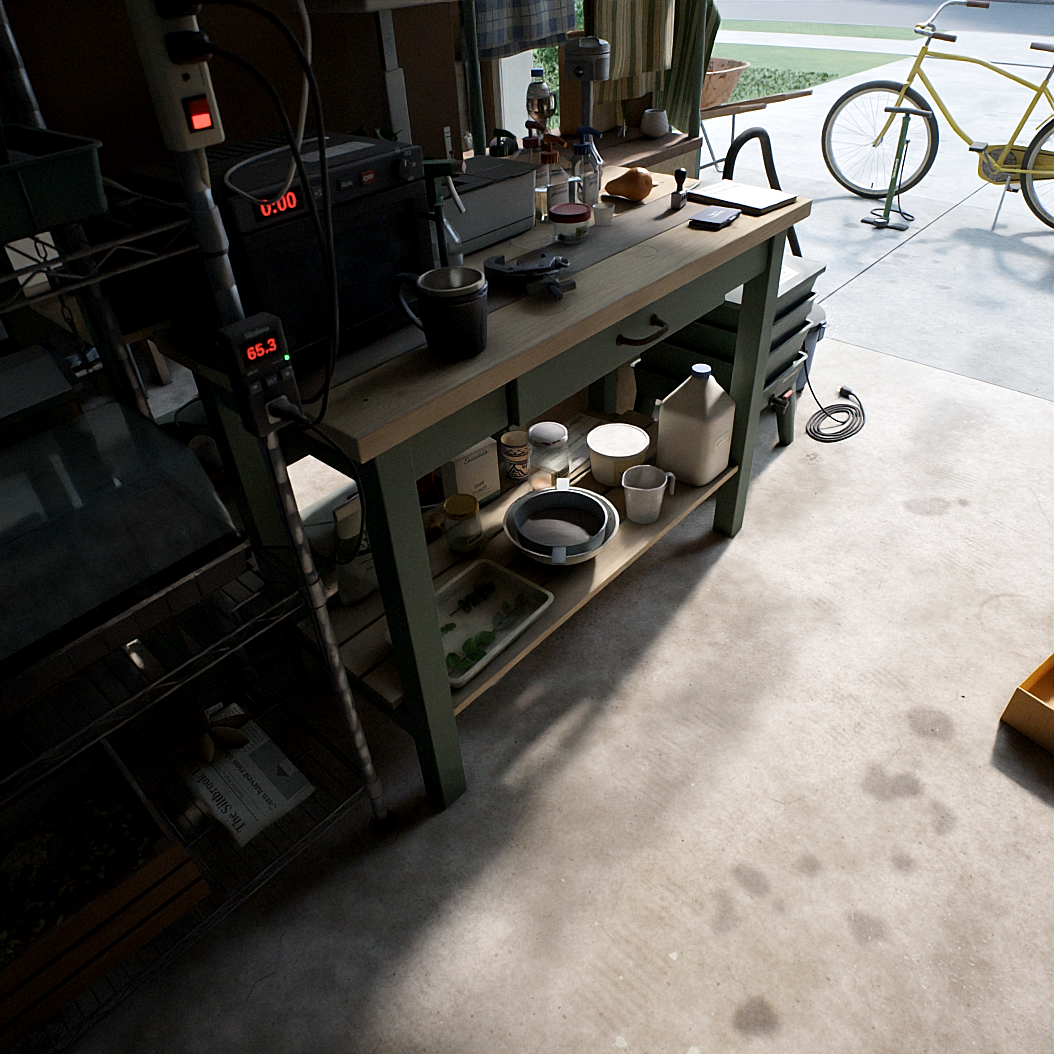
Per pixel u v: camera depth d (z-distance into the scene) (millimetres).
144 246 1177
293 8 1157
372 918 1335
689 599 1924
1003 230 3991
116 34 1031
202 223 764
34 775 1223
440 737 1377
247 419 870
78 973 1078
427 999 1225
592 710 1670
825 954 1245
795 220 1571
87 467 1247
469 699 1418
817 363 2879
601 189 1718
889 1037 1140
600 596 1949
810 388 2488
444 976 1252
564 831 1449
